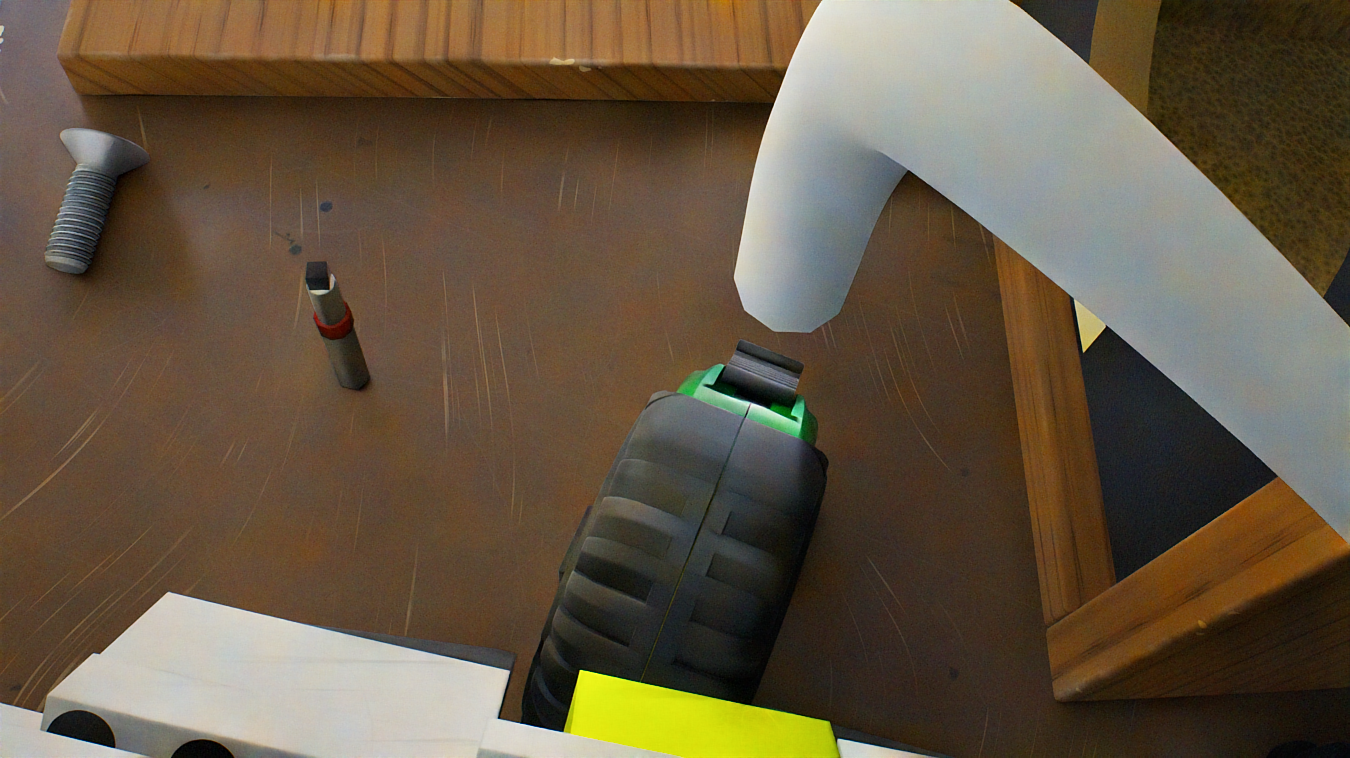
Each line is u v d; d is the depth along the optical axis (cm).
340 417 25.6
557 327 27.7
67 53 27.1
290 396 25.6
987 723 25.0
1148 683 24.0
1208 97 33.5
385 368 26.4
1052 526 26.2
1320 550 16.4
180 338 25.7
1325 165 33.1
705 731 12.0
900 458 27.8
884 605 25.9
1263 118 33.6
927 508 27.2
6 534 22.9
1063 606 25.3
